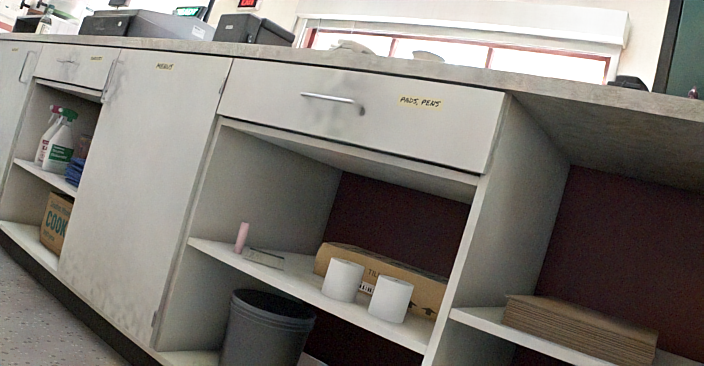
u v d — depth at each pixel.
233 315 1.295
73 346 1.448
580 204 1.357
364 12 4.471
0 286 1.685
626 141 0.983
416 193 1.636
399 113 1.038
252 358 1.257
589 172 1.358
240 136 1.410
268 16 5.393
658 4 3.295
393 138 1.035
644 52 3.304
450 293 0.932
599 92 0.827
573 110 0.908
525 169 1.083
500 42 3.869
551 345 0.822
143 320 1.359
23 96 2.109
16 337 1.359
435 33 4.192
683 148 0.892
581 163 1.337
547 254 1.382
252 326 1.257
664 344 1.176
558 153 1.265
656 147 0.948
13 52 2.298
